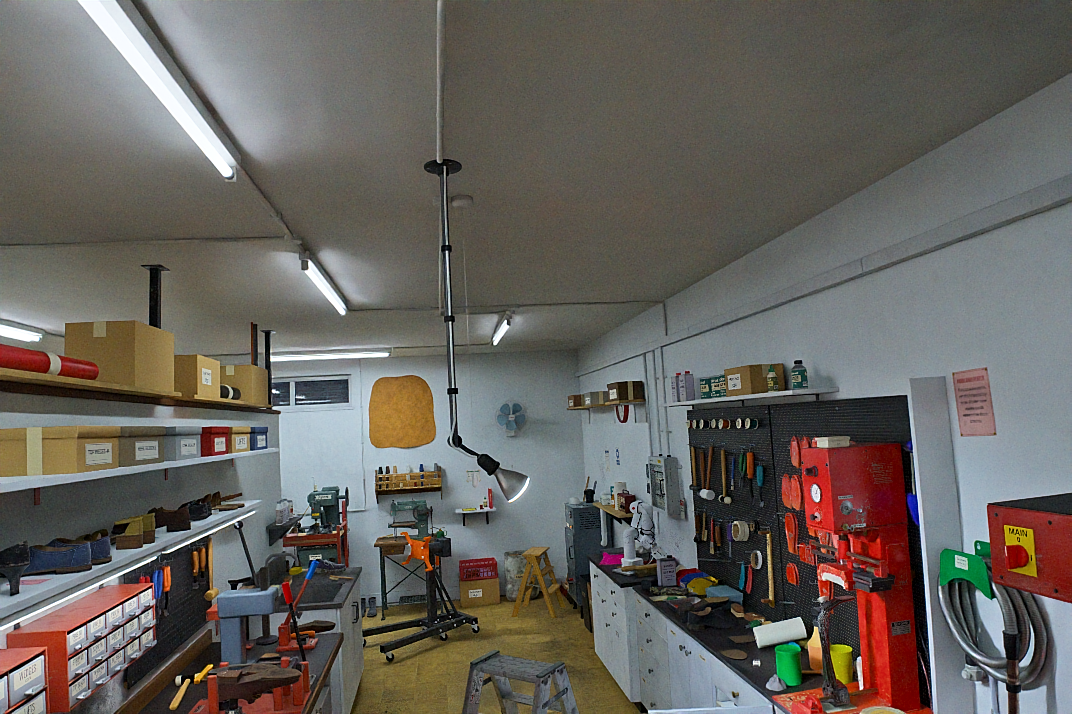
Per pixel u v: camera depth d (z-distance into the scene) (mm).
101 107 1526
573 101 1677
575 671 4948
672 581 4066
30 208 2135
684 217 2744
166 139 1726
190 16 1219
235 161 1808
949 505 2065
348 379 7426
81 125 1604
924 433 2078
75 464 1724
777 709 2385
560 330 6027
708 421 3961
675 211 2655
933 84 1658
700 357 4143
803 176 2316
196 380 3121
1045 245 1718
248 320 4547
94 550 1759
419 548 5960
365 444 7257
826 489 2207
